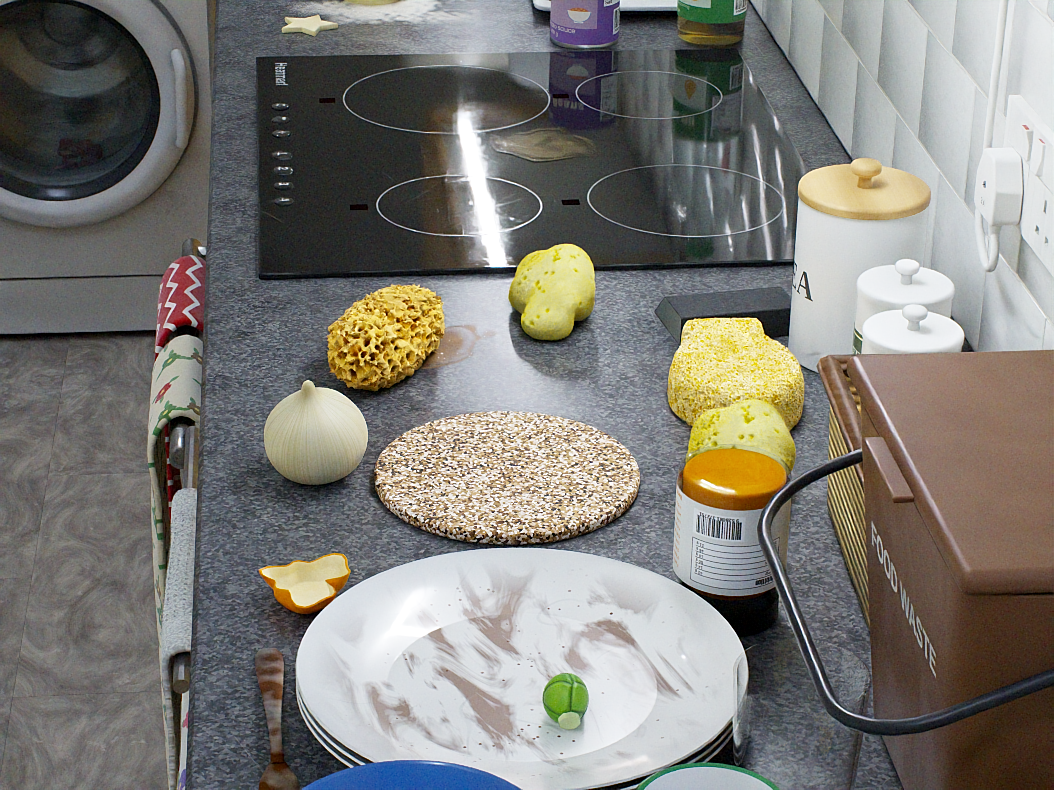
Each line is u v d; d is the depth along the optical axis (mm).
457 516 1655
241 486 1711
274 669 1485
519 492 1688
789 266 2087
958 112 1953
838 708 1226
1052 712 1219
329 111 2411
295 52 2600
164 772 2963
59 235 4001
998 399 1341
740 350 1840
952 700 1235
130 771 2964
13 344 4073
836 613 1567
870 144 2244
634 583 1531
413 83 2493
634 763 1355
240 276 2049
